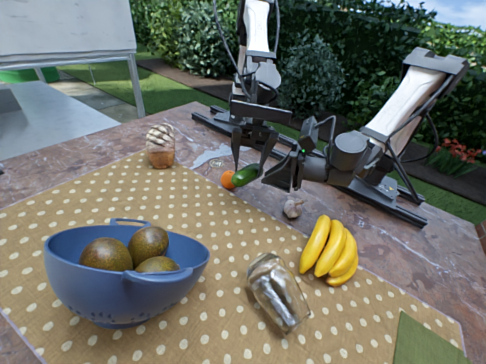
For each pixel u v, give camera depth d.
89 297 0.241
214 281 0.439
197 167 0.715
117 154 0.695
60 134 1.490
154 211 0.547
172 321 0.375
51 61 0.999
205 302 0.407
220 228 0.542
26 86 1.936
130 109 2.427
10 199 0.503
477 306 0.502
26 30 0.871
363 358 0.382
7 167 0.575
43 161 0.614
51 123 1.571
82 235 0.367
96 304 0.245
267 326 0.394
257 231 0.555
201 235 0.517
